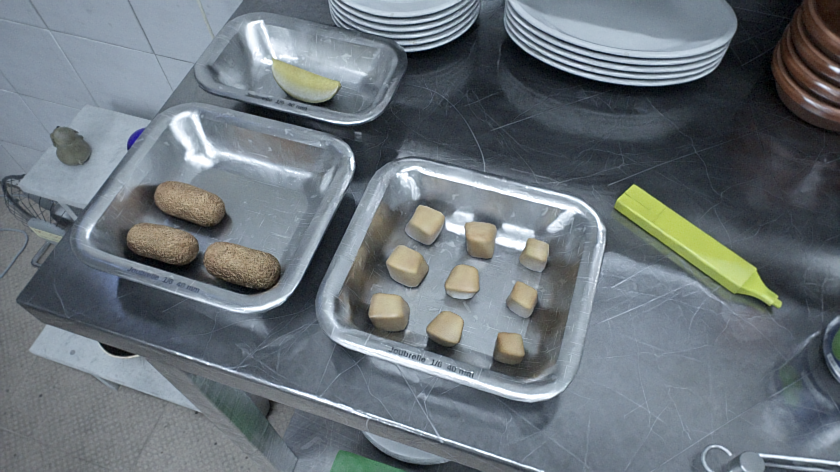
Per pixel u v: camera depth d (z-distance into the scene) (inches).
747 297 17.72
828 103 19.96
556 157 20.59
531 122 21.45
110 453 49.69
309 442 41.35
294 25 22.04
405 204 18.95
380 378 16.62
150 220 19.16
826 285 17.89
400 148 20.91
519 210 18.21
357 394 16.39
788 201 19.49
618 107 21.76
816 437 15.60
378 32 22.16
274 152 19.76
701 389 16.31
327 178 19.40
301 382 16.59
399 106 21.95
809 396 16.17
